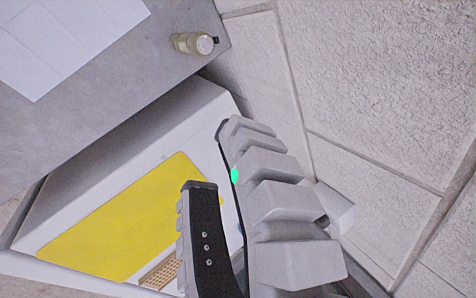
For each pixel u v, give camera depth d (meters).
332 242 0.053
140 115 0.543
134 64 0.302
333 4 0.166
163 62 0.319
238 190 0.066
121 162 0.389
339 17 0.168
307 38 0.212
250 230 0.056
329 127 0.281
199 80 0.531
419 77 0.147
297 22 0.209
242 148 0.071
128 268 0.500
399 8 0.131
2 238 0.385
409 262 0.347
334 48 0.192
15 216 0.432
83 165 0.468
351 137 0.255
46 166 0.308
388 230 0.328
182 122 0.396
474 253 0.208
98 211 0.391
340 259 0.052
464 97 0.132
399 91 0.166
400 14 0.133
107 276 0.479
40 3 0.230
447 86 0.136
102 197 0.385
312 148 0.366
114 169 0.381
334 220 0.382
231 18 0.315
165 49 0.312
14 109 0.261
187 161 0.437
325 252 0.050
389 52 0.153
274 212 0.050
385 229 0.334
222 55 0.446
